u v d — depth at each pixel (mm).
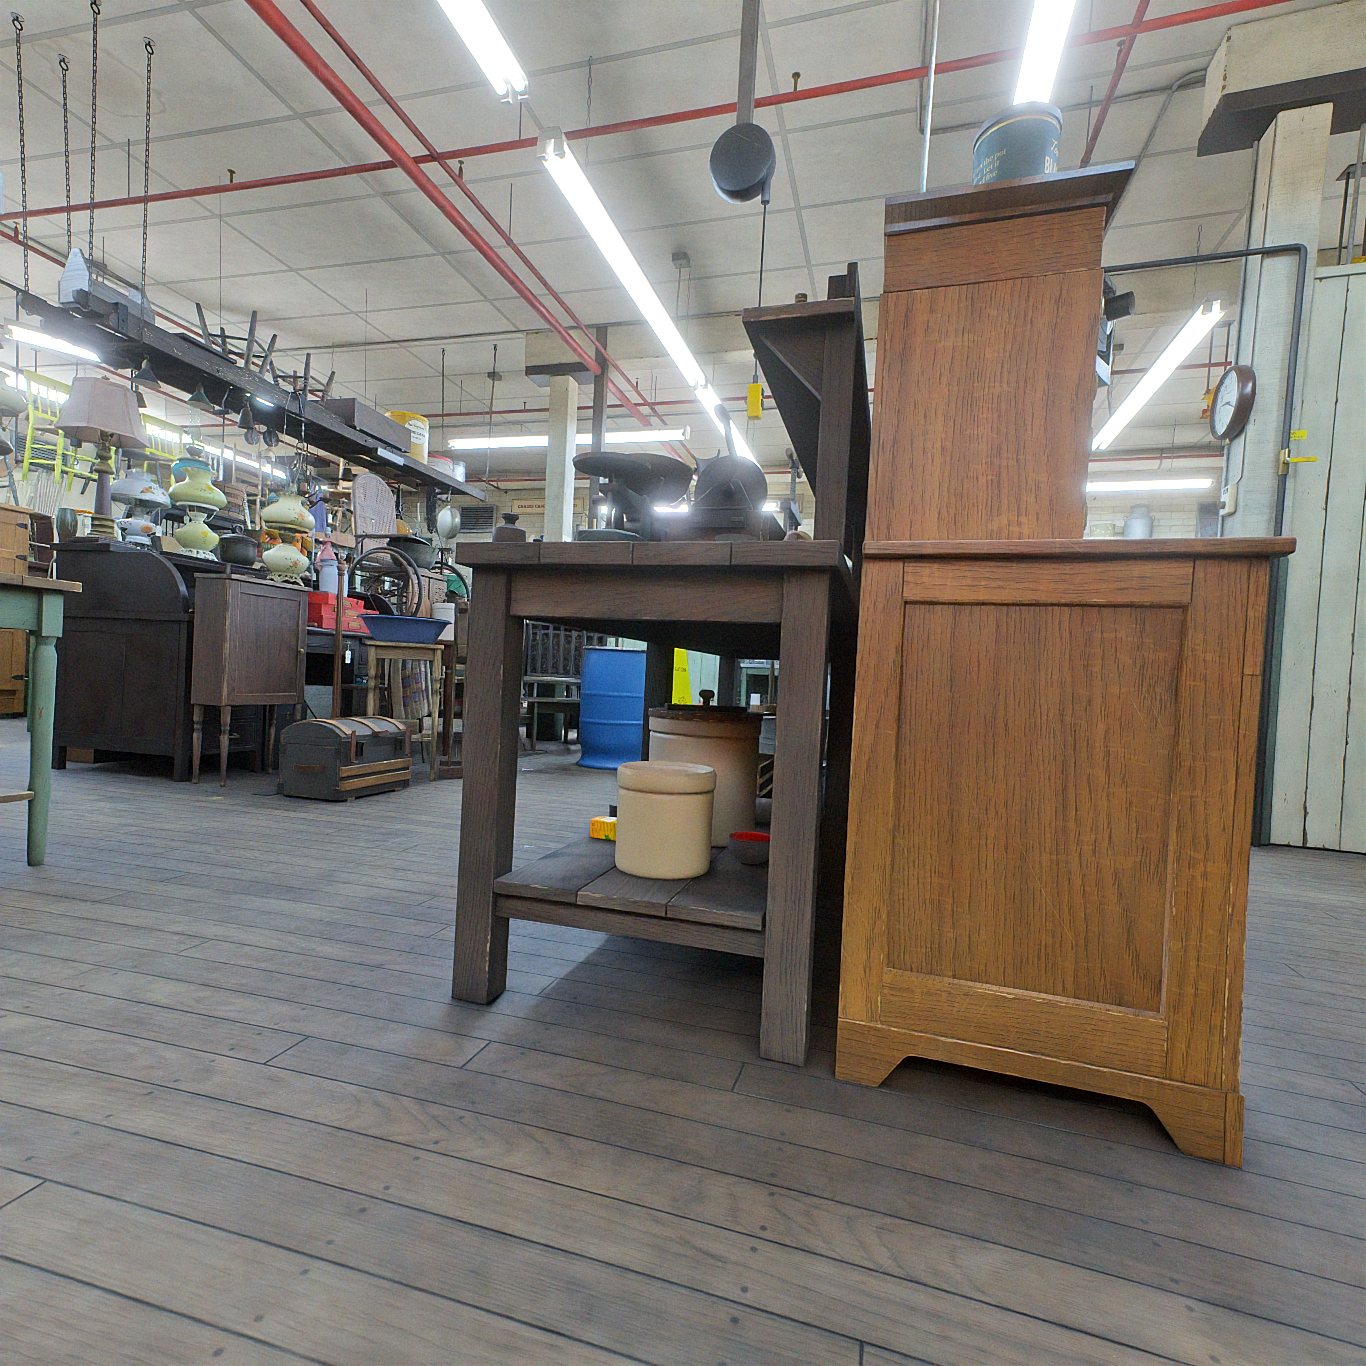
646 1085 1063
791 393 1410
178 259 5428
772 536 1906
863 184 4200
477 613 1291
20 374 6231
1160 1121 992
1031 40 2504
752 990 1402
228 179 4494
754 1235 793
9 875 1918
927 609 1081
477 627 1292
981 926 1062
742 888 1299
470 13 2500
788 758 1139
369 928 1633
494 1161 888
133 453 6549
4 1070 1049
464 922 1300
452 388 7520
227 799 3020
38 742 1996
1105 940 1019
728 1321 690
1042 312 1072
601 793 3604
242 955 1461
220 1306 687
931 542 1054
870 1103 1049
